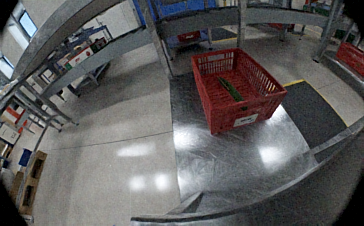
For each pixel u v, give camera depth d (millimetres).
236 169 340
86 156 689
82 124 971
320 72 644
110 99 1113
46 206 395
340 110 383
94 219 375
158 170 540
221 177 337
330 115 401
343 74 522
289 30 1095
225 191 303
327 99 476
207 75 682
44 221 299
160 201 432
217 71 664
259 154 347
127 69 1533
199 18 565
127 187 500
